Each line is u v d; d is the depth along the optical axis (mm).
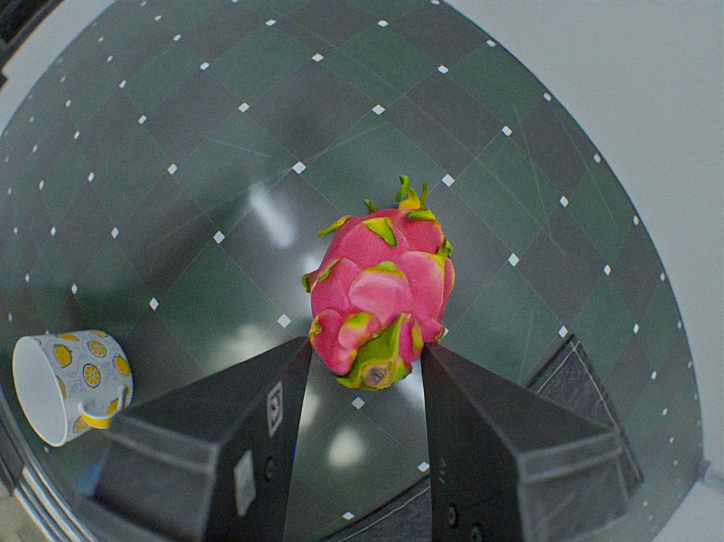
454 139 216
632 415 202
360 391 201
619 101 162
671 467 195
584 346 206
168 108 214
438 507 73
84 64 219
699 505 144
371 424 199
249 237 207
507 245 210
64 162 208
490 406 60
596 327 207
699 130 103
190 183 209
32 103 214
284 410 84
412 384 202
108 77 217
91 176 208
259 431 61
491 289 208
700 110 92
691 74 81
